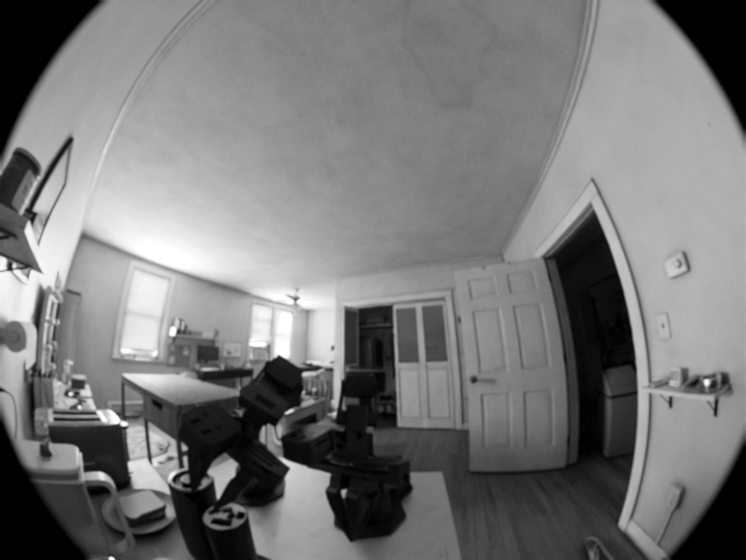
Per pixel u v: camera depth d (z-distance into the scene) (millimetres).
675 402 351
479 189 1702
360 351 3580
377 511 393
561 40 466
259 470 184
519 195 1734
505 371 1648
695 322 312
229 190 1555
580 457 1205
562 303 1595
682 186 301
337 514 183
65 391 497
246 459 189
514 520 808
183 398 788
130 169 1013
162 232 1953
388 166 1479
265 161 1334
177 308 3067
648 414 491
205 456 119
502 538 690
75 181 474
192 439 120
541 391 1466
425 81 865
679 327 398
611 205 771
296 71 774
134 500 167
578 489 841
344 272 3659
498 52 647
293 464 685
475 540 734
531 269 1747
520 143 1189
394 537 336
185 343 3124
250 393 209
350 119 1095
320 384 2390
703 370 238
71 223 741
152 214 1608
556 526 616
